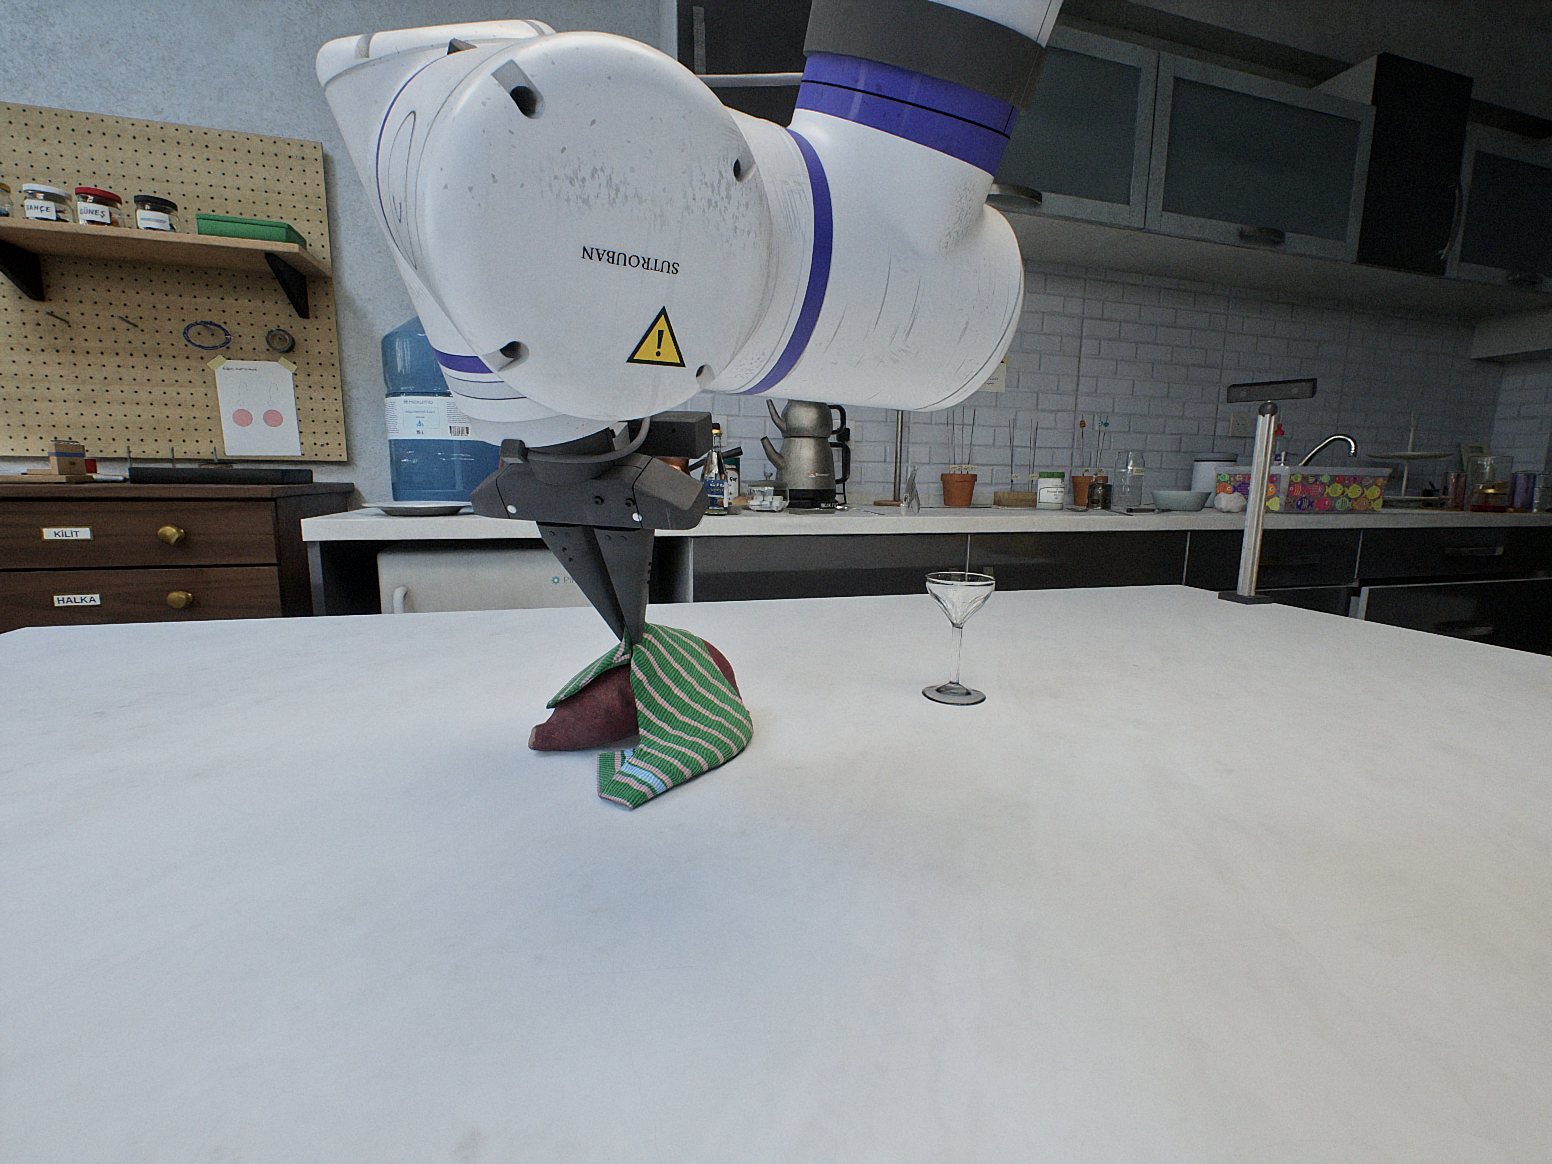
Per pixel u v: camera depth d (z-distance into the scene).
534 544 1.298
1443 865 0.371
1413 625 1.839
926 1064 0.241
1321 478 1.777
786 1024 0.258
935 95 0.228
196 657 0.744
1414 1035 0.256
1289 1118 0.222
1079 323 2.104
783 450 1.674
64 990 0.268
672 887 0.343
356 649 0.788
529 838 0.387
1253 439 2.383
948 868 0.364
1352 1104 0.227
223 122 1.427
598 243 0.177
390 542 1.483
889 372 0.282
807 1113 0.222
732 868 0.361
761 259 0.205
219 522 1.166
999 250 0.286
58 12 1.325
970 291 0.276
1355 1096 0.230
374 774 0.465
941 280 0.266
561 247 0.173
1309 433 2.456
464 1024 0.256
